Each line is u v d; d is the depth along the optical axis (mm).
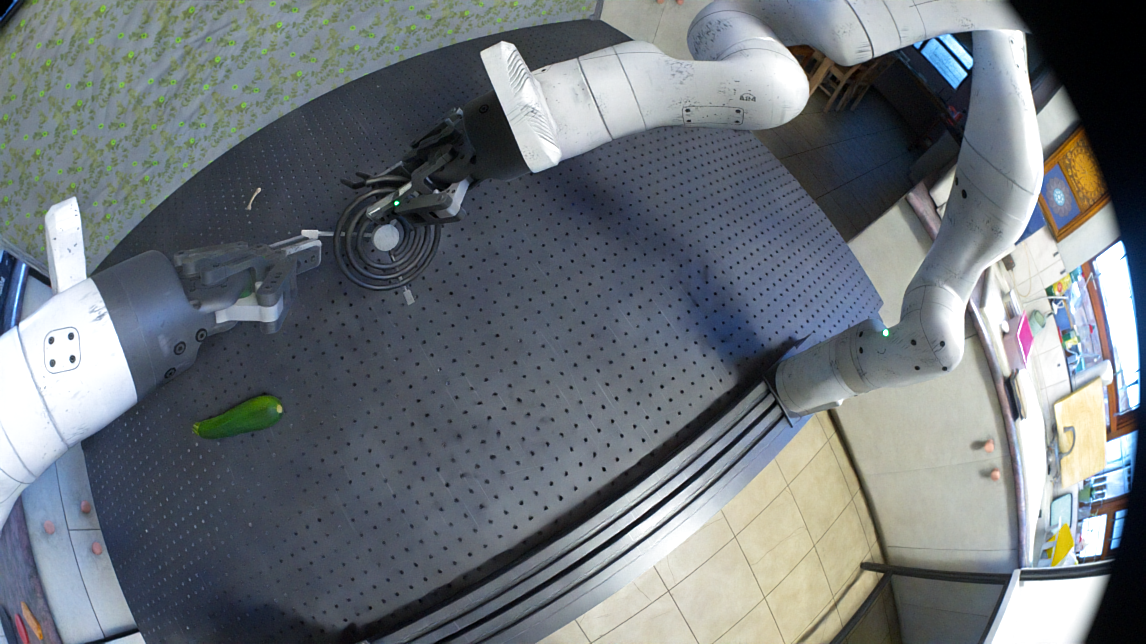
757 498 1244
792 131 1803
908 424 887
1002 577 364
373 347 568
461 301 589
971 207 126
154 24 261
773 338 596
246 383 547
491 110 224
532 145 197
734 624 1126
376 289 367
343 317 578
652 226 638
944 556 753
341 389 551
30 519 343
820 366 420
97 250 572
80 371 92
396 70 746
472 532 510
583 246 620
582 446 543
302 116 703
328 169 655
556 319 587
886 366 307
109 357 107
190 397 537
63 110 225
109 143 399
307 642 455
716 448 506
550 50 781
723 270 623
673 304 601
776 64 136
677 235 636
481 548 505
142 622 422
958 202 142
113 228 574
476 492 523
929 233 559
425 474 527
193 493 500
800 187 704
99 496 474
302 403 544
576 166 666
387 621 473
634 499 488
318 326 573
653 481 494
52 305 81
